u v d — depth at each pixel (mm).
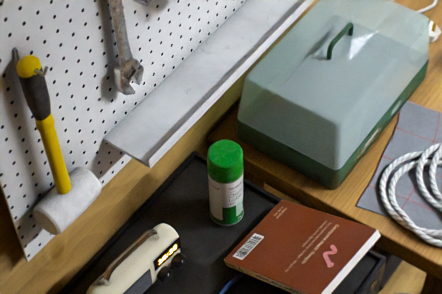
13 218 1292
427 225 1623
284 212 1618
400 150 1740
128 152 1380
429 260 1578
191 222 1654
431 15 1996
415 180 1691
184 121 1419
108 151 1435
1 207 1295
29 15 1117
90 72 1289
